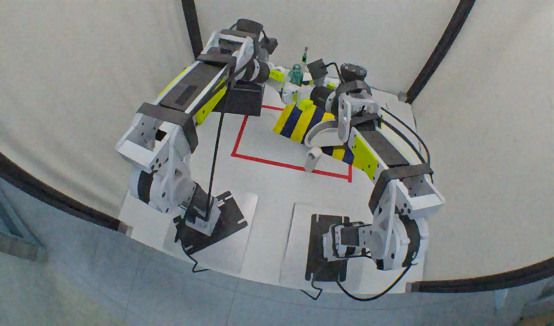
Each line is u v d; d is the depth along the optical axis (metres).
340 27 0.749
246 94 0.748
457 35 0.539
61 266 1.006
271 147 0.786
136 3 0.514
